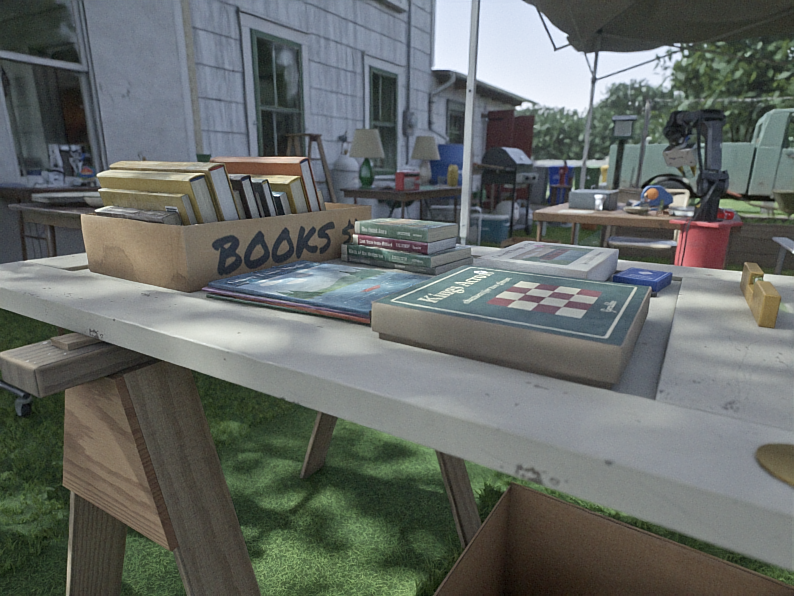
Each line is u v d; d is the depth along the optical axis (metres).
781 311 0.650
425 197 3.801
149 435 0.637
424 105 8.001
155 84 4.118
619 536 0.911
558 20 3.186
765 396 0.408
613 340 0.425
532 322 0.471
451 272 0.686
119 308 0.624
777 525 0.275
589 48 3.971
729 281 0.817
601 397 0.400
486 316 0.488
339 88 6.154
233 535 0.710
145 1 3.962
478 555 0.898
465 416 0.367
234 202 0.790
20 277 0.778
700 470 0.307
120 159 3.960
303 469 1.485
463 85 8.743
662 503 0.304
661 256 5.141
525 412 0.374
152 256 0.754
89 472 0.705
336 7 5.906
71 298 0.666
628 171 8.850
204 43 4.496
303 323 0.574
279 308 0.655
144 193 0.769
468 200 2.146
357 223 0.971
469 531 1.244
